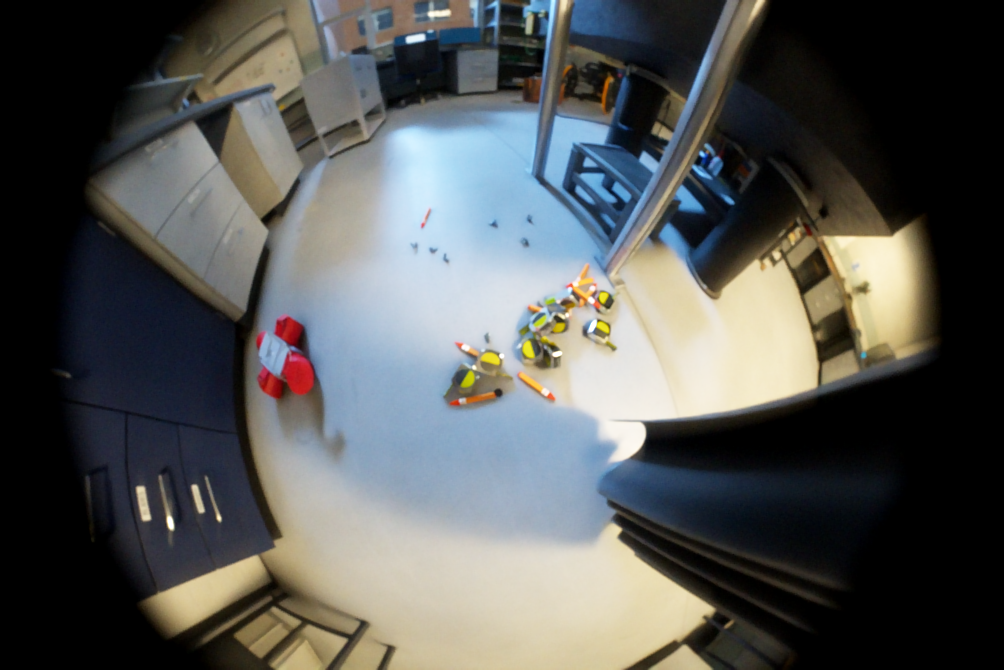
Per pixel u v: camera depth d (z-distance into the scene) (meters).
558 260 0.629
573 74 1.128
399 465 0.443
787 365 0.530
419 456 0.453
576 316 0.573
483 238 0.648
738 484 0.084
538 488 0.435
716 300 0.625
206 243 0.195
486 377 0.518
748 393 0.492
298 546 0.278
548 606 0.279
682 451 0.242
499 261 0.621
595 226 0.689
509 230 0.662
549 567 0.349
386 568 0.321
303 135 1.242
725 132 0.463
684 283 0.636
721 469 0.130
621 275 0.624
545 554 0.367
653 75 0.245
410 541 0.370
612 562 0.336
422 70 0.918
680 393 0.506
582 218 0.699
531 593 0.309
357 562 0.312
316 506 0.366
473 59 0.969
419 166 0.808
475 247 0.636
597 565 0.338
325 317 0.557
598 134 1.087
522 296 0.587
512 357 0.535
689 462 0.202
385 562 0.330
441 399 0.499
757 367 0.530
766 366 0.530
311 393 0.482
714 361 0.539
